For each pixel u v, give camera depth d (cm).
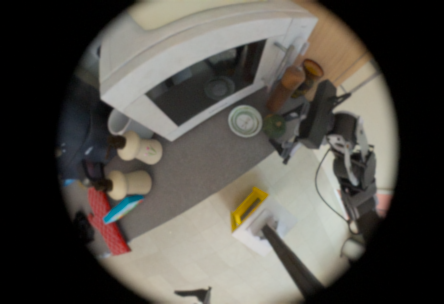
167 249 105.1
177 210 31.6
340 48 17.3
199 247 107.4
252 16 12.8
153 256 101.7
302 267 26.3
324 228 110.9
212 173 33.8
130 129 25.3
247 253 106.8
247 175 122.9
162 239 107.3
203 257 104.9
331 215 113.9
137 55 11.1
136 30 12.1
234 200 118.1
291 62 30.5
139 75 11.5
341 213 113.9
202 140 35.4
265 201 73.7
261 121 34.3
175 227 111.0
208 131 35.9
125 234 28.9
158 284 92.1
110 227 26.6
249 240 68.6
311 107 16.6
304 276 23.1
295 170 124.3
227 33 13.0
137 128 27.7
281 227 69.4
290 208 116.7
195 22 11.9
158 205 31.6
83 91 18.2
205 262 103.6
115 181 19.8
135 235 29.2
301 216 114.8
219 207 116.6
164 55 11.4
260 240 66.4
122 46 11.3
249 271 101.6
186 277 97.8
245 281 98.3
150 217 30.8
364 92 46.4
